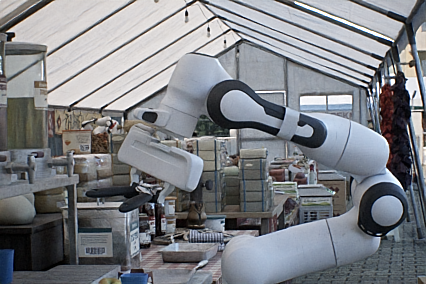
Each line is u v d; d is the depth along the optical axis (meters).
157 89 19.266
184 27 14.633
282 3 9.078
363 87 18.819
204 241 4.118
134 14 11.846
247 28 15.077
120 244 3.470
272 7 9.774
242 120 2.041
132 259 3.529
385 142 2.167
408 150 6.886
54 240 3.680
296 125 2.071
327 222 2.219
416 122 19.361
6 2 8.684
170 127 2.103
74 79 13.674
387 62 11.031
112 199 4.787
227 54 19.195
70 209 3.277
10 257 3.051
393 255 9.616
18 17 9.276
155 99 19.386
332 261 2.201
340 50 11.764
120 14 11.562
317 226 2.213
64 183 3.130
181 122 2.105
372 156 2.144
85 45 11.911
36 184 2.841
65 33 10.889
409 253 9.723
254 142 19.152
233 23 15.109
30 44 3.018
